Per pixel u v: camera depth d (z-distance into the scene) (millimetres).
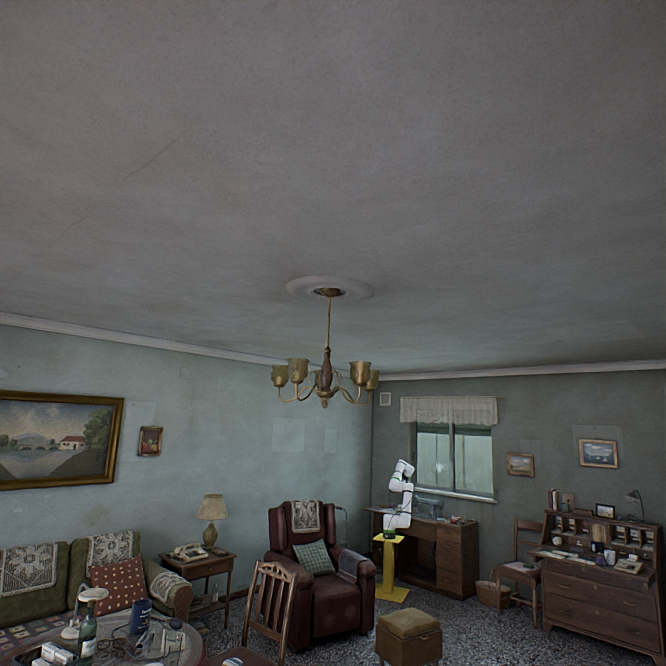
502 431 5201
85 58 908
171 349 4325
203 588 4323
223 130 1118
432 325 3188
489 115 1026
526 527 4793
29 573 3023
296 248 1865
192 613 3772
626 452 4332
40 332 3531
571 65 876
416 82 936
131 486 3923
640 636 3662
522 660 3580
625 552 4046
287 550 4225
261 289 2476
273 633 2664
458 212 1495
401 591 4924
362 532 6134
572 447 4665
